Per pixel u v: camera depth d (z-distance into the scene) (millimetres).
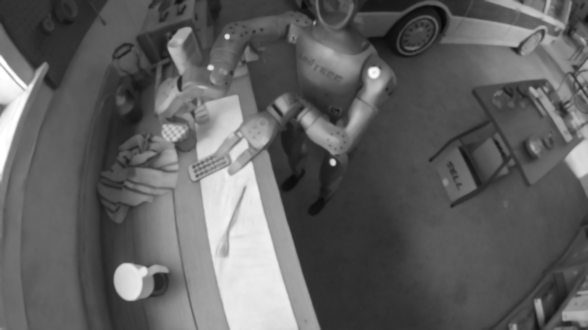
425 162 1644
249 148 553
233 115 746
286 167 1606
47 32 337
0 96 270
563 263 1082
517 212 1446
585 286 585
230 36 463
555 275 1050
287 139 1002
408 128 1778
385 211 1476
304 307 501
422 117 1836
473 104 1949
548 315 841
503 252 1306
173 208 603
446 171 1508
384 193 1533
